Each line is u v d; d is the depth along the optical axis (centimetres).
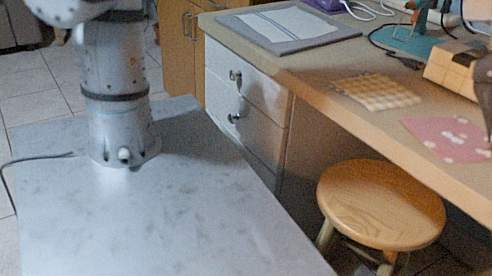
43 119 201.3
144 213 71.4
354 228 87.9
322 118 100.5
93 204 72.7
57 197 73.8
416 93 79.0
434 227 89.2
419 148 63.9
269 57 90.5
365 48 97.2
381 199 96.2
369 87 80.0
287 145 99.0
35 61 254.6
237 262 63.6
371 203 94.9
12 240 139.0
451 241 141.6
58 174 78.9
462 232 137.5
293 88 84.7
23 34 253.6
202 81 171.1
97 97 73.4
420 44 100.3
